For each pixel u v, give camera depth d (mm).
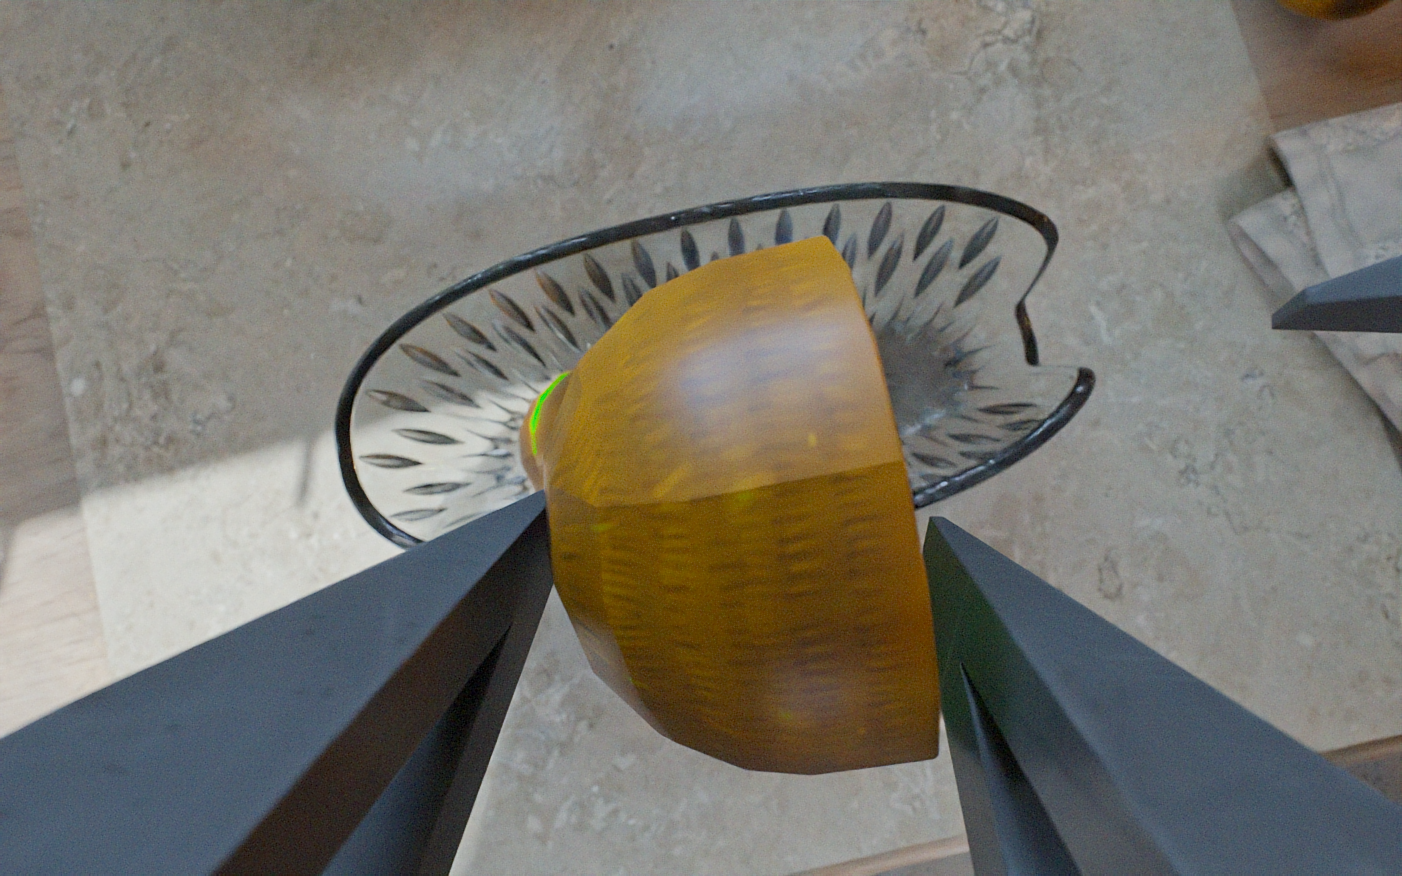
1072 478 401
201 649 80
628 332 103
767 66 433
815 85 430
